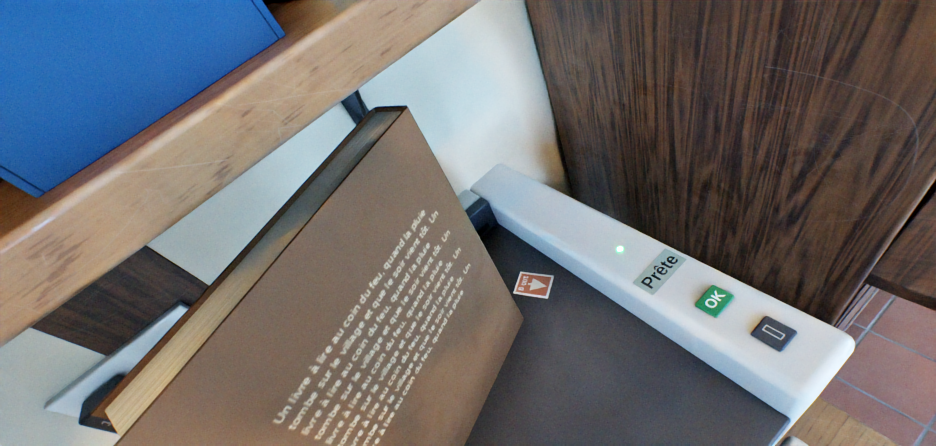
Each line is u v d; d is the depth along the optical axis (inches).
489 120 22.16
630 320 12.70
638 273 12.06
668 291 11.32
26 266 4.30
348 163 7.47
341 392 7.65
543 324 13.82
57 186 4.74
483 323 11.85
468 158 22.53
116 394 5.57
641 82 17.04
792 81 12.41
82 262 4.57
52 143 4.57
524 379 12.80
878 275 15.72
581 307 13.67
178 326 6.06
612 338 12.55
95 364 16.02
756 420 9.83
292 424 6.83
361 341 7.86
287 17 6.40
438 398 10.52
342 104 17.04
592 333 12.92
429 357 9.86
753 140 14.78
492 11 19.17
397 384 9.01
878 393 35.82
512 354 13.54
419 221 8.70
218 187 5.04
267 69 4.77
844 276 15.75
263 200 16.93
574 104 21.70
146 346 16.43
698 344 10.68
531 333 13.77
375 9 5.16
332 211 6.80
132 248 4.79
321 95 5.26
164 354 5.81
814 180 14.02
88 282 4.70
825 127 12.58
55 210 4.24
